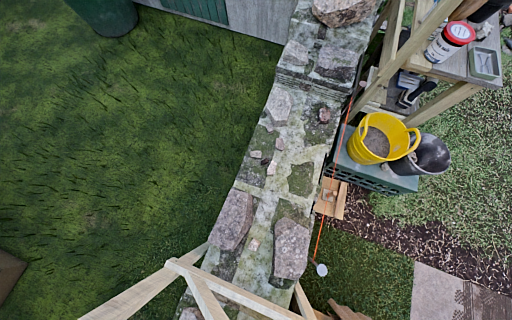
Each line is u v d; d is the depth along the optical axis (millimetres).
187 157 1336
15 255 1153
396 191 1249
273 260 692
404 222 1186
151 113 1459
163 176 1302
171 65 1605
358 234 1176
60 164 1334
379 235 1171
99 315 272
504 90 1499
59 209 1237
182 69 1591
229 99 1486
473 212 1214
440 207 1224
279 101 875
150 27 1746
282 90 887
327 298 1074
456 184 1269
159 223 1199
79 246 1149
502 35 1689
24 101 1500
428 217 1194
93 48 1669
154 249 1152
